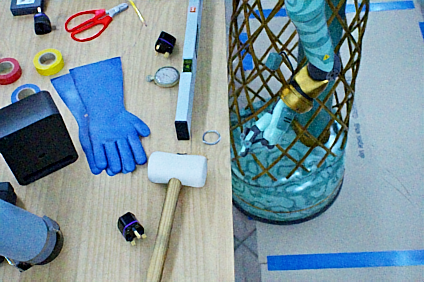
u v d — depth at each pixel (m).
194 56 1.265
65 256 1.063
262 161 1.842
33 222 0.992
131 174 1.153
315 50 0.989
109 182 1.147
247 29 1.416
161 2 1.433
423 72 2.239
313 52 0.994
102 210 1.112
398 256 1.825
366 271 1.805
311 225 1.907
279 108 1.073
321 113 1.746
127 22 1.401
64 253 1.066
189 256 1.045
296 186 1.789
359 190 1.968
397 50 2.312
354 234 1.878
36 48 1.373
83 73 1.295
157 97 1.261
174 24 1.386
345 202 1.946
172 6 1.422
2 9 1.460
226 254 1.042
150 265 1.011
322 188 1.813
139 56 1.334
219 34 1.356
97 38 1.377
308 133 1.644
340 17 1.369
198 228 1.076
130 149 1.186
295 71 1.447
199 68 1.300
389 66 2.268
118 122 1.211
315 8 0.915
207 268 1.030
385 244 1.851
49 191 1.145
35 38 1.392
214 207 1.098
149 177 1.106
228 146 1.175
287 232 1.899
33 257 1.009
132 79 1.296
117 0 1.449
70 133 1.222
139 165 1.164
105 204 1.119
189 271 1.029
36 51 1.367
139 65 1.318
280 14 2.474
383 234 1.871
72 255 1.063
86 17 1.421
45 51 1.338
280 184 1.783
